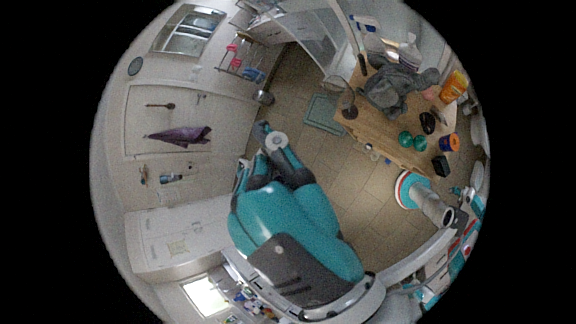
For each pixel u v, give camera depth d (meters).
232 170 2.143
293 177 0.054
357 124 0.426
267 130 0.065
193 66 0.794
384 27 0.399
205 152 1.552
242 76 1.266
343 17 0.213
